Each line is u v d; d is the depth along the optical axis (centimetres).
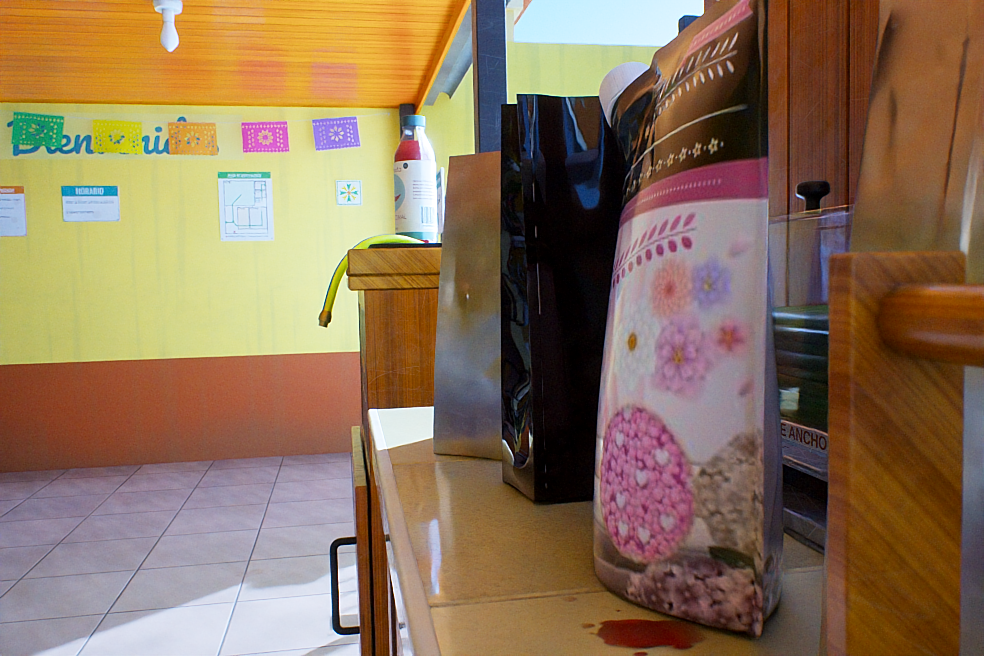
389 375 117.6
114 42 342.7
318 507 376.9
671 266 36.0
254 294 479.9
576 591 40.2
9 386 458.6
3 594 278.7
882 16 29.7
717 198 33.7
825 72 76.9
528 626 36.2
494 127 214.7
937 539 19.4
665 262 36.5
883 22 29.6
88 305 463.6
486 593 40.0
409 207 149.9
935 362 19.1
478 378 69.2
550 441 54.9
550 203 55.2
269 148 470.3
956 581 19.6
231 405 481.3
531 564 43.9
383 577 119.2
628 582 38.2
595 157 56.2
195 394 477.2
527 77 501.8
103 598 273.2
